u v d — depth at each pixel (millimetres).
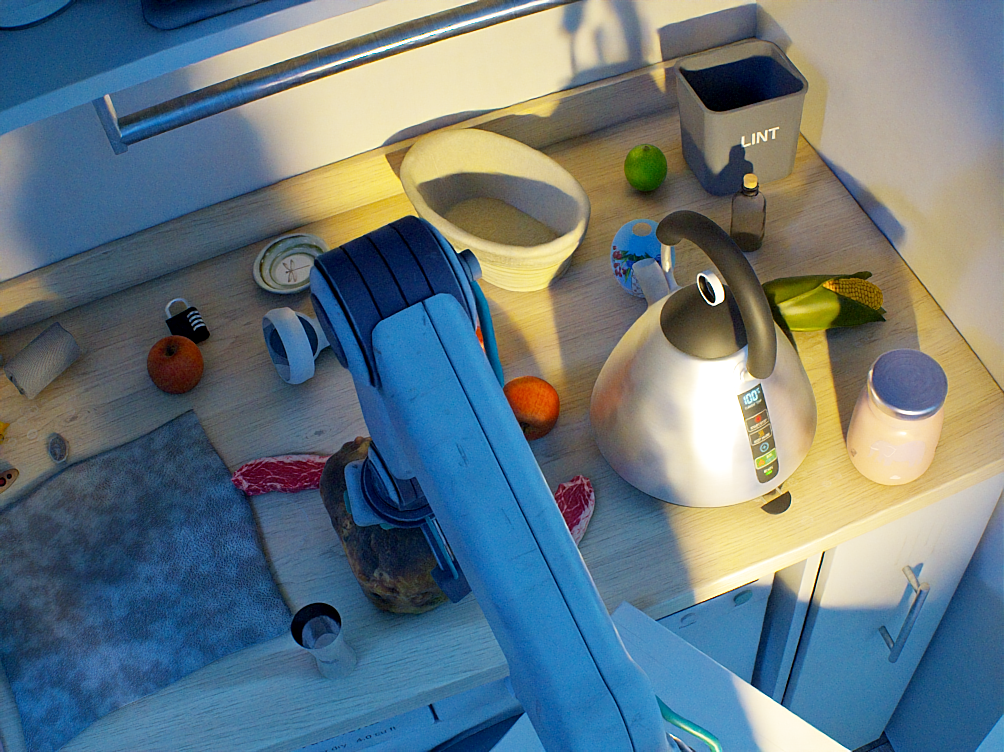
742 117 1258
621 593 1063
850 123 1281
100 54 865
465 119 1396
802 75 1271
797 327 1195
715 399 1015
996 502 1185
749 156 1313
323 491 1074
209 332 1325
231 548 1136
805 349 1208
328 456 1184
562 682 517
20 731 1038
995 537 1261
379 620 1075
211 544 1142
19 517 1189
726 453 1038
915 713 1671
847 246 1290
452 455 509
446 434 508
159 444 1227
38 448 1251
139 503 1184
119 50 864
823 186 1353
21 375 1254
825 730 1624
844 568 1159
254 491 1168
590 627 521
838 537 1082
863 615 1292
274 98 1277
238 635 1076
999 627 1314
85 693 1052
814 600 1229
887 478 1077
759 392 1020
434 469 510
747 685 971
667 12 1368
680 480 1061
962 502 1147
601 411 1114
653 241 1197
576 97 1403
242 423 1238
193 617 1093
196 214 1349
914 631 1418
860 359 1191
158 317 1350
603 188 1391
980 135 1028
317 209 1401
